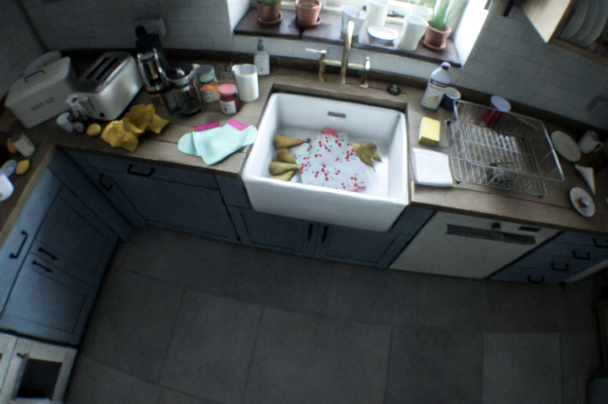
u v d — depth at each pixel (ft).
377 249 4.865
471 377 4.720
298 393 4.584
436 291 5.671
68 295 4.158
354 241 4.732
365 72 4.021
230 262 5.844
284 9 4.426
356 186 4.172
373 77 4.308
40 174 3.302
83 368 4.387
